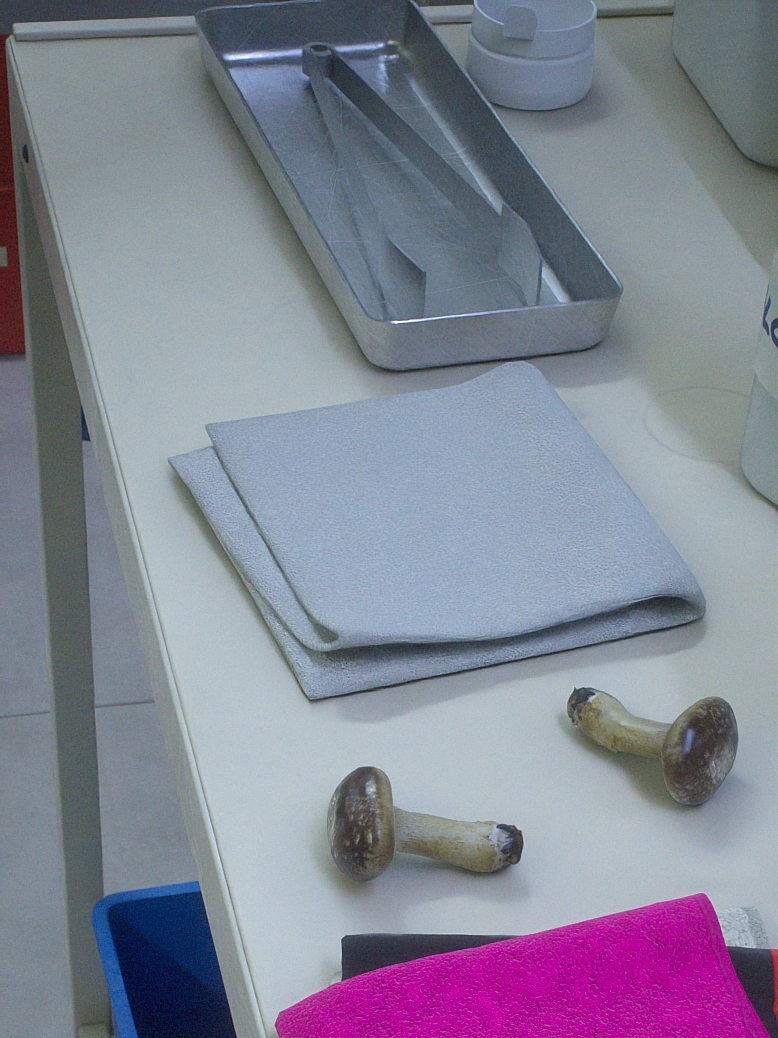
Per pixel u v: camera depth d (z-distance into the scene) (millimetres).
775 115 1027
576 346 916
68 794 1436
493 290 951
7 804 1859
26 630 2027
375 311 933
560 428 842
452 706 754
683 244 994
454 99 1055
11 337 2338
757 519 844
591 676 770
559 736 746
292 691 755
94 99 1062
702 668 777
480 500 820
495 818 715
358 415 854
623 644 784
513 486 827
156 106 1061
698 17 1082
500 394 863
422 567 789
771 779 737
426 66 1084
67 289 945
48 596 1323
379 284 949
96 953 1544
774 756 745
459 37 1136
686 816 721
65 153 1021
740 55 1034
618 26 1157
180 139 1038
